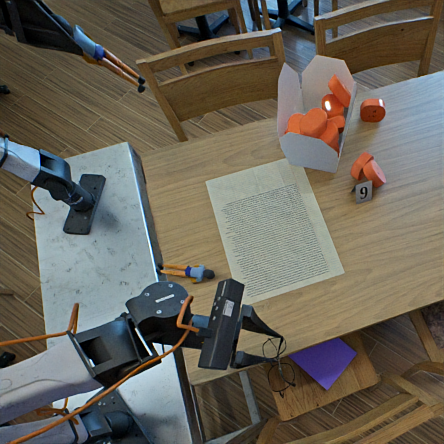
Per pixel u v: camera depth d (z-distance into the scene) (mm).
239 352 398
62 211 773
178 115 937
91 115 1795
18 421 1329
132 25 2001
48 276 724
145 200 819
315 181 784
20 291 1494
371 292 700
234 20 1768
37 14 421
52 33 443
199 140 821
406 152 808
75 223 752
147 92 1842
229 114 1793
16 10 399
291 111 741
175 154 808
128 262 733
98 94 1839
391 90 867
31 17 420
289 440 1304
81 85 1859
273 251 729
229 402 1348
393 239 737
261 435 750
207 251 730
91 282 720
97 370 332
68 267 730
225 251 729
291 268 717
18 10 409
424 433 1310
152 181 785
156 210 762
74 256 738
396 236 739
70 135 1755
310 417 1329
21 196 1643
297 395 915
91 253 740
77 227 749
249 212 758
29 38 435
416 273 713
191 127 1768
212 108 962
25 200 1636
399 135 823
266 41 832
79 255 739
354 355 937
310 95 783
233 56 1921
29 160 607
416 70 1884
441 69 1885
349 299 696
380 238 738
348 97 723
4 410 290
